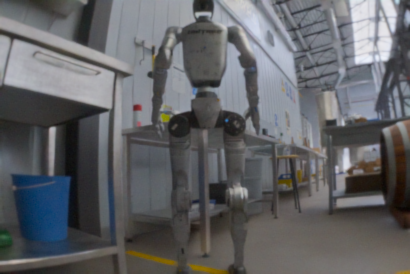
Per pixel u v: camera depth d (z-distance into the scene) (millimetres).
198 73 1099
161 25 2407
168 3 2538
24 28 635
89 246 863
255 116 1231
